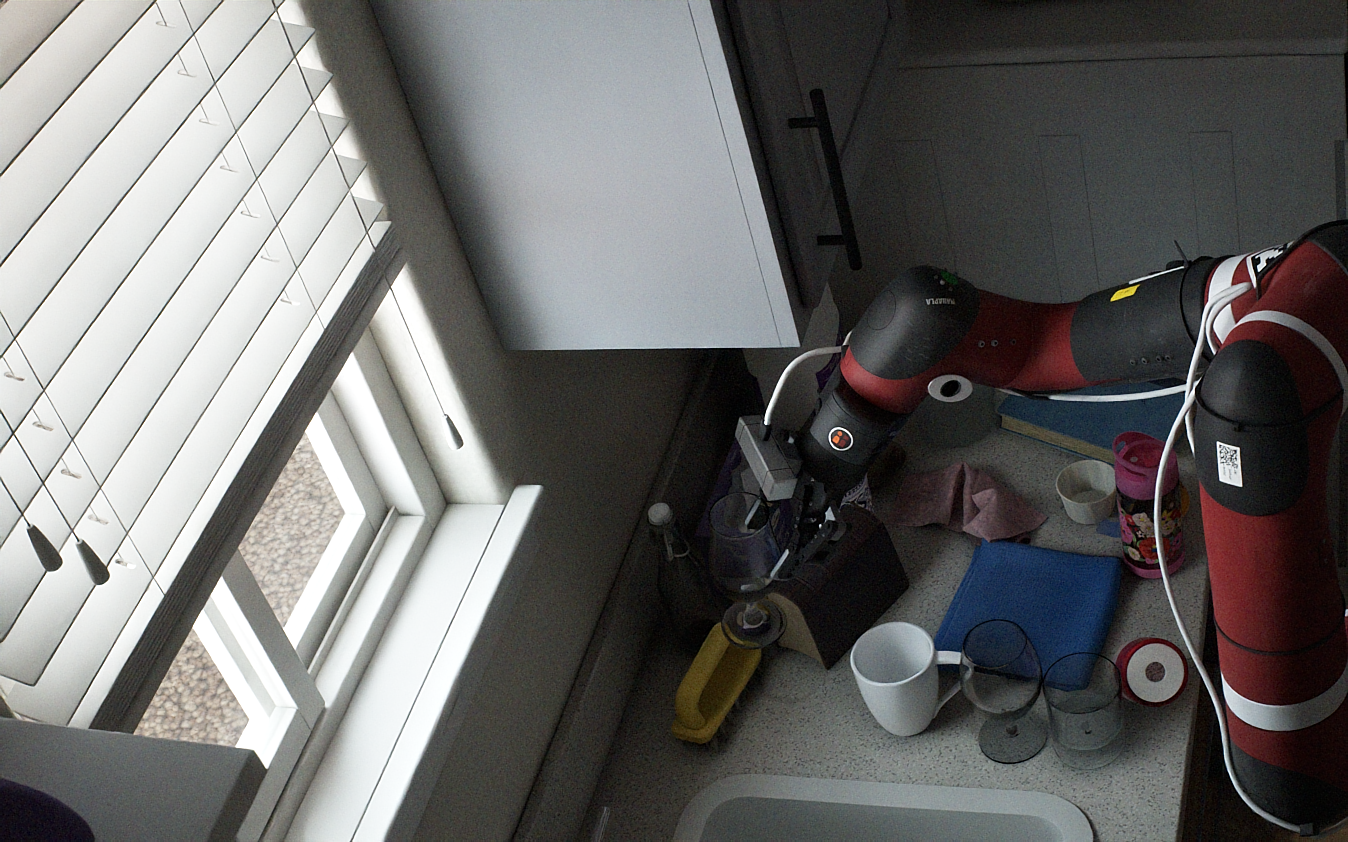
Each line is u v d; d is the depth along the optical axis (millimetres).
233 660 1534
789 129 1571
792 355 2151
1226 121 2031
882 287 2342
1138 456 1932
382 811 1531
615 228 1636
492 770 1767
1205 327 1426
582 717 1922
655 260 1650
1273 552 1305
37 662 1133
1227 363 1266
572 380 1942
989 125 2127
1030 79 2067
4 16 1135
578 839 1909
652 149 1563
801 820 1897
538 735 1866
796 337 1669
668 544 1965
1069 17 2073
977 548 2068
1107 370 1581
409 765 1564
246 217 1390
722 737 1962
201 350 1344
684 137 1545
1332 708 1405
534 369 1854
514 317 1747
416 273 1625
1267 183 2072
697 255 1633
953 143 2159
